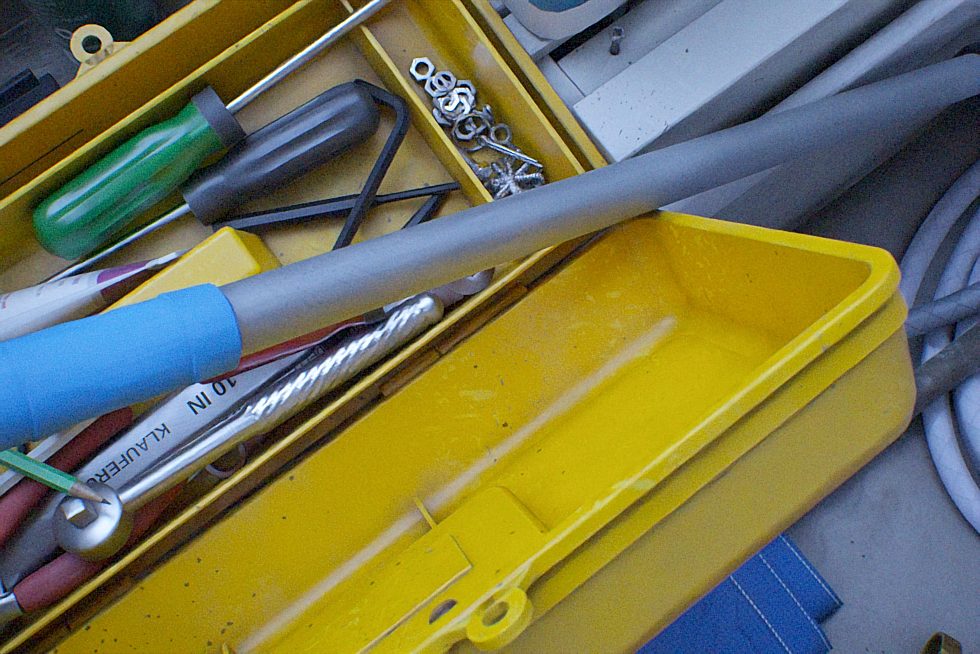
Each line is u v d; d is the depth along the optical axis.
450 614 0.296
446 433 0.483
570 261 0.492
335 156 0.501
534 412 0.491
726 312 0.456
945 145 0.892
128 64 0.488
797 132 0.525
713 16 0.516
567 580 0.304
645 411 0.451
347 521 0.476
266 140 0.487
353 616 0.413
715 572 0.327
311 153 0.490
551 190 0.437
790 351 0.311
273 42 0.490
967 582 0.797
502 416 0.488
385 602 0.408
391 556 0.472
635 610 0.319
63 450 0.470
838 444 0.330
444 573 0.401
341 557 0.476
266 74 0.483
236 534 0.465
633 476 0.302
